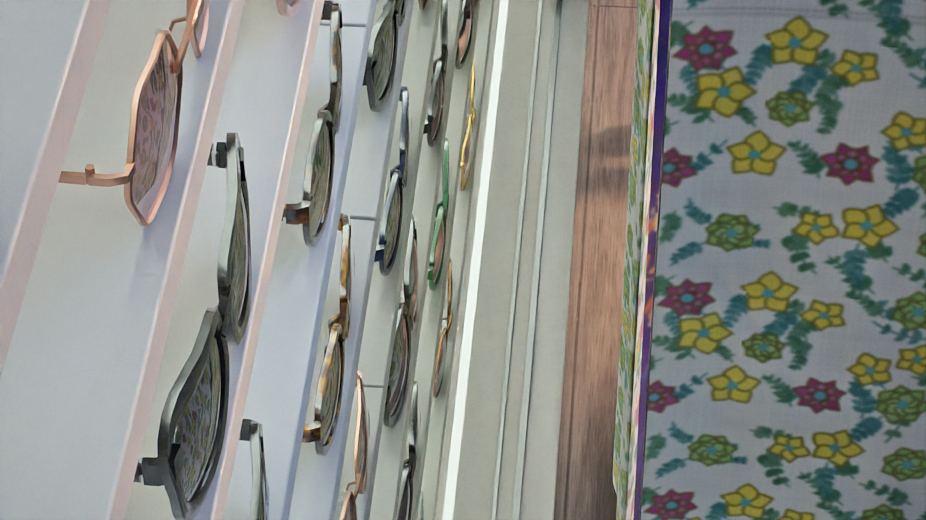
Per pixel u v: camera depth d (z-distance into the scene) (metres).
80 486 0.596
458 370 1.963
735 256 1.073
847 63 0.992
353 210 1.195
